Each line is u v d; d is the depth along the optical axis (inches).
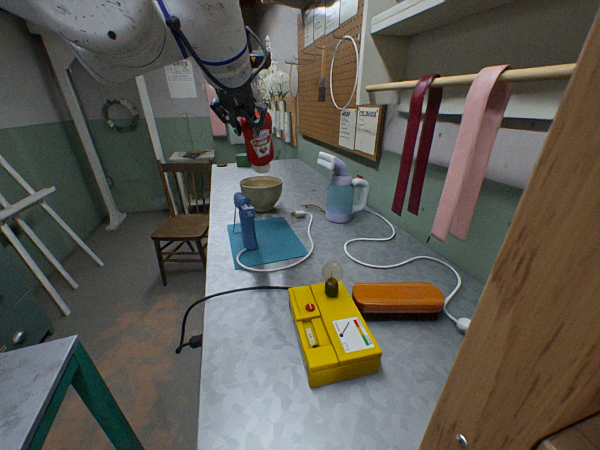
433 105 20.48
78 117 97.50
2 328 48.60
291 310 18.44
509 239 3.71
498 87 15.52
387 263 25.47
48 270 82.18
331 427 12.77
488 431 4.52
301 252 27.37
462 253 24.59
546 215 3.23
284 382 14.84
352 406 13.63
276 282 23.02
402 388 14.44
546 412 3.56
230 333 18.02
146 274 83.07
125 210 127.25
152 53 12.70
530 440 3.84
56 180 92.33
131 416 45.49
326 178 53.45
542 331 3.46
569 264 3.08
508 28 17.67
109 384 50.72
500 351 4.09
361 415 13.23
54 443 42.02
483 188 21.66
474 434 4.83
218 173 58.32
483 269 22.71
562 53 15.16
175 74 109.19
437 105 20.11
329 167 29.80
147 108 102.34
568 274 3.10
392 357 16.19
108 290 76.21
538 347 3.54
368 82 27.13
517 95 17.71
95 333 62.01
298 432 12.59
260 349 16.83
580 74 2.75
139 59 12.24
